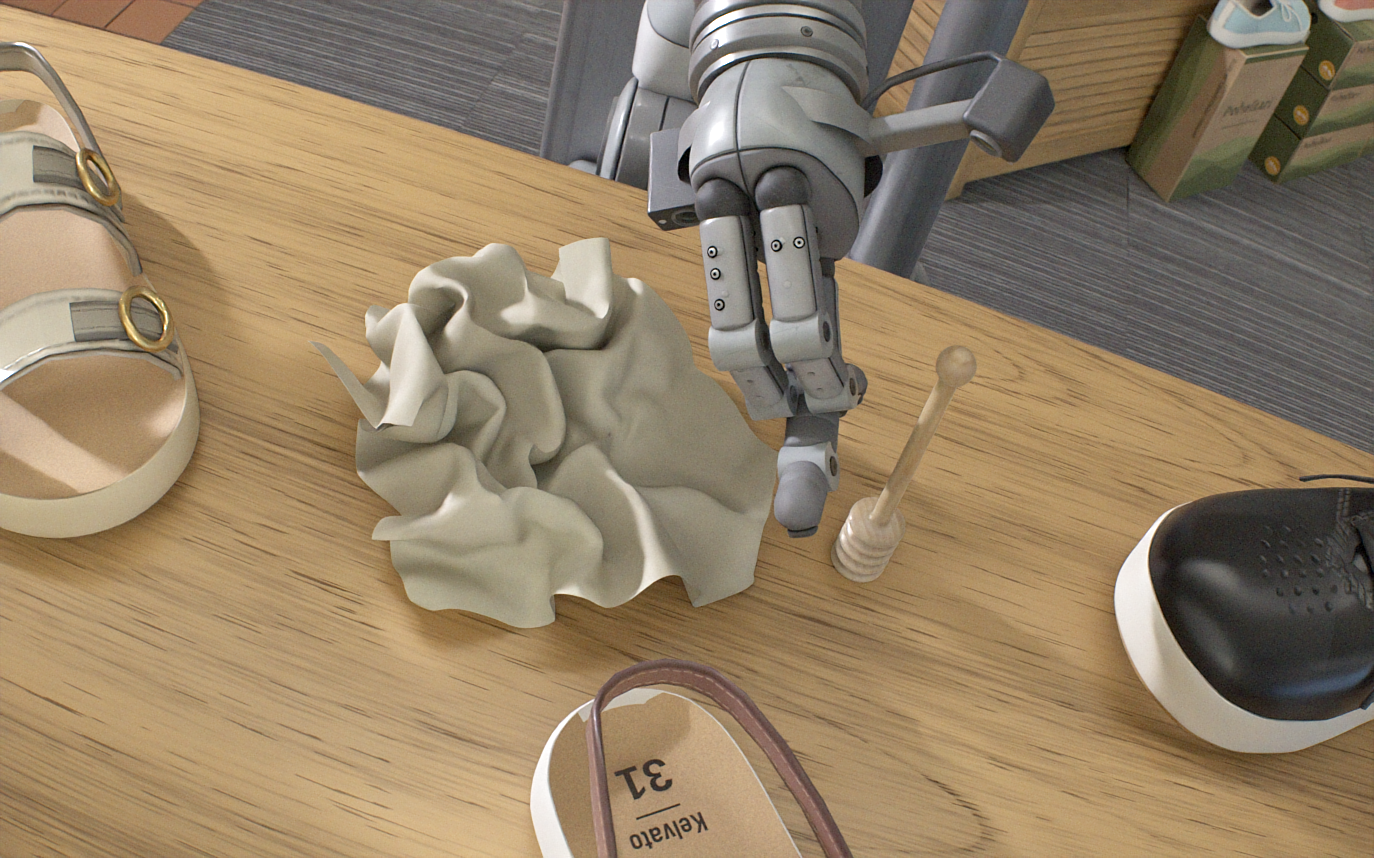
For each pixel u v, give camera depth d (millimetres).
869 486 487
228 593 407
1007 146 374
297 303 489
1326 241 2091
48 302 400
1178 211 2034
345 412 461
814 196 386
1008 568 475
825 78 396
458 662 409
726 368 387
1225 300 1913
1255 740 427
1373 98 2108
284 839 360
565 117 1036
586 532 419
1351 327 1950
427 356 420
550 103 1029
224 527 422
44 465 398
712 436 482
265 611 406
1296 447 550
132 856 346
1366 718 449
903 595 459
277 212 517
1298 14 1845
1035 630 460
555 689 410
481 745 393
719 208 379
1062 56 1794
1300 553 432
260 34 1863
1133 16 1794
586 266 476
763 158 375
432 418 426
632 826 364
